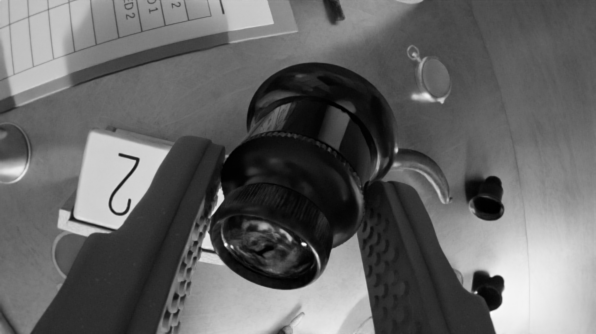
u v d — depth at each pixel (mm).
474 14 315
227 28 225
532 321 392
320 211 50
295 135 55
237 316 239
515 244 359
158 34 208
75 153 196
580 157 255
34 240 185
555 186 300
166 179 52
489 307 311
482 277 337
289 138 55
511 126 337
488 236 335
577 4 193
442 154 301
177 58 218
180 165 56
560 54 236
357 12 265
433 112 295
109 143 139
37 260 186
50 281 189
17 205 181
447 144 303
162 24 209
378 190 71
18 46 172
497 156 334
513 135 339
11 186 179
